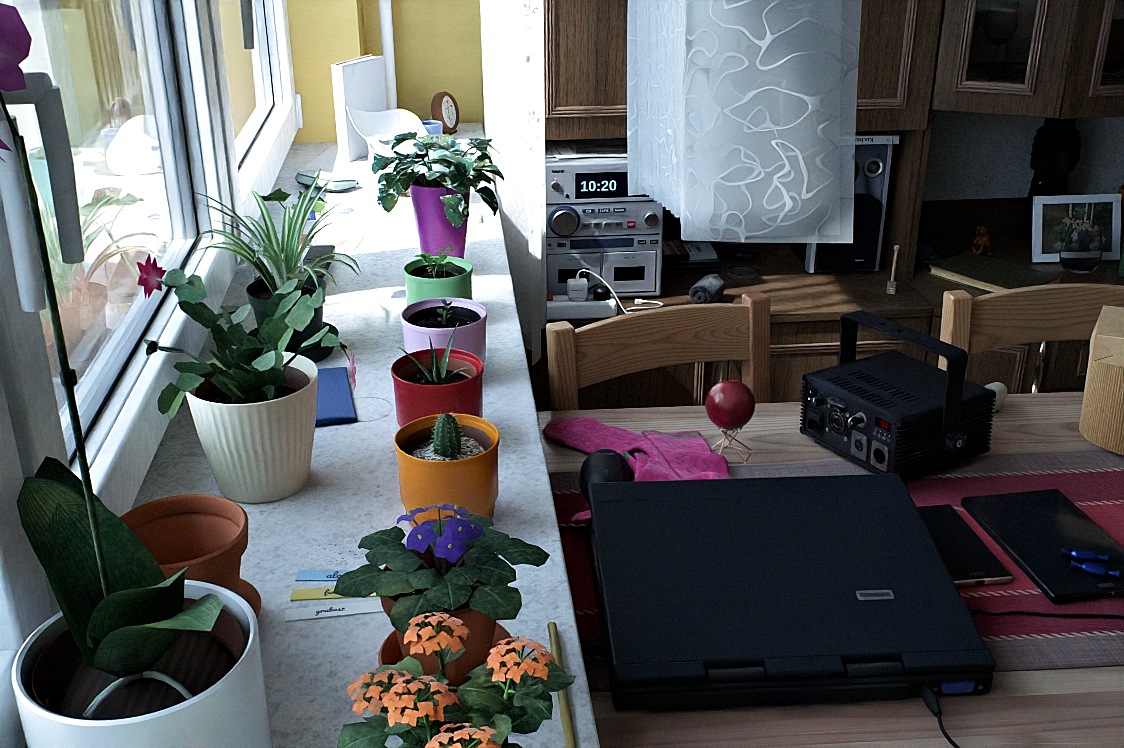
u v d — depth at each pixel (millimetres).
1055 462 1424
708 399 1408
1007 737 995
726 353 1669
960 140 2946
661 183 681
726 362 2573
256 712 772
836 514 1193
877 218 2695
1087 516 1292
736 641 1044
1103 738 994
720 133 605
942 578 1115
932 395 1382
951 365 1325
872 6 2436
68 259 829
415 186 1727
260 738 782
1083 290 1706
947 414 1349
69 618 759
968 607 1131
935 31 2470
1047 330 1715
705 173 616
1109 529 1289
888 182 2671
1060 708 1028
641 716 1020
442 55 2750
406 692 680
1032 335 1713
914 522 1184
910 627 1061
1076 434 1494
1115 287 1710
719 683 1017
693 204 597
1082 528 1270
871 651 1035
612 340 1600
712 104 571
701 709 1028
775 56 635
